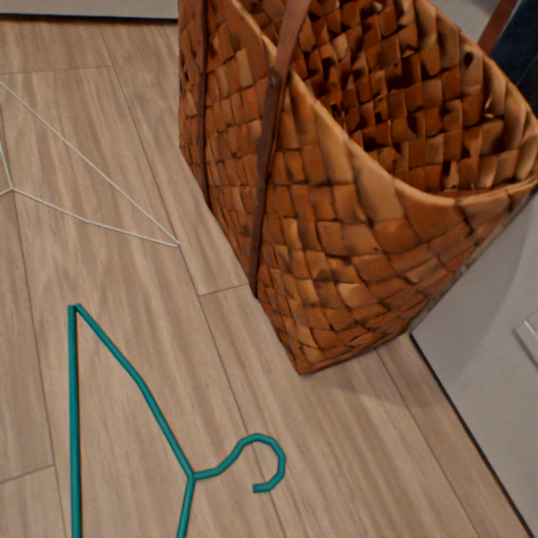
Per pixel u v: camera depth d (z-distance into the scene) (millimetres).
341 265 358
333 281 378
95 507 420
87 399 473
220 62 428
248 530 429
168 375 501
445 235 304
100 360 498
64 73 761
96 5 823
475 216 297
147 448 456
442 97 442
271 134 360
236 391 503
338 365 540
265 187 407
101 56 803
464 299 461
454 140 436
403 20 459
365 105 548
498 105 377
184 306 552
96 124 705
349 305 386
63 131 685
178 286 566
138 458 449
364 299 372
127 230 601
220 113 466
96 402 473
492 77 381
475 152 411
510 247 396
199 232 618
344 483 466
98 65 787
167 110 749
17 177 622
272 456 470
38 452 438
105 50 815
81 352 500
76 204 612
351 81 555
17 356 486
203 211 640
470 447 509
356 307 383
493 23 381
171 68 816
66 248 571
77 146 672
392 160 531
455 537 454
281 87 329
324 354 460
